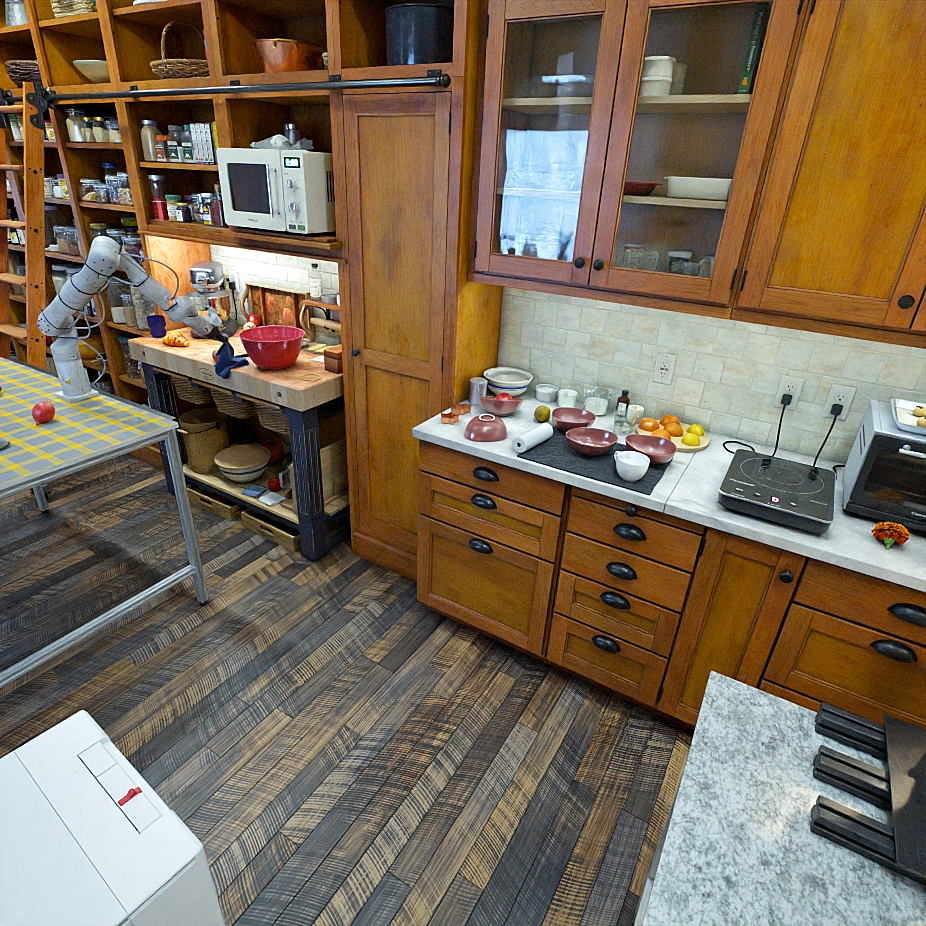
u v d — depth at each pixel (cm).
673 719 207.5
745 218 157.2
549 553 197.6
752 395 202.2
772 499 157.4
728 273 164.3
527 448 188.9
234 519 314.0
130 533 298.0
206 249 319.6
